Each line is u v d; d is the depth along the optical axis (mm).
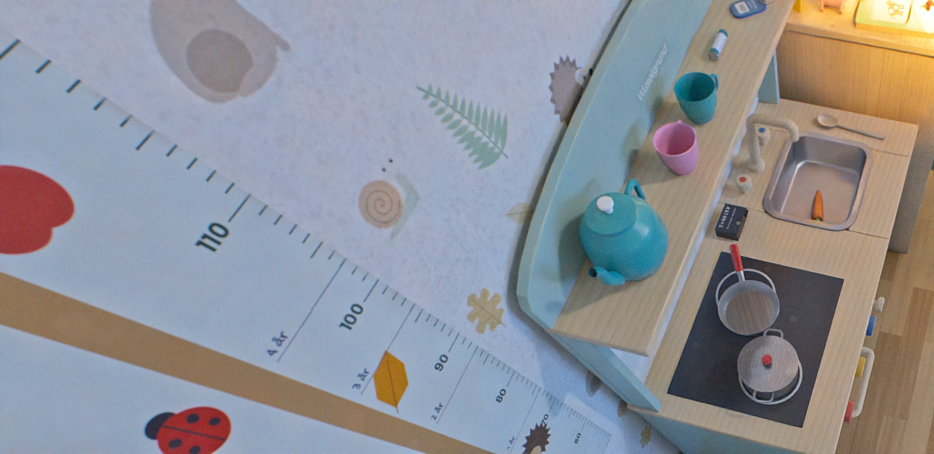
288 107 333
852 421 1413
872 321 975
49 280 255
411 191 428
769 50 765
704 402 884
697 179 684
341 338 400
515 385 613
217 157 305
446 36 425
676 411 882
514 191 538
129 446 297
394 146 405
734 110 725
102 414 284
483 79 469
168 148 284
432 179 444
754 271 972
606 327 609
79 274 263
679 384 896
